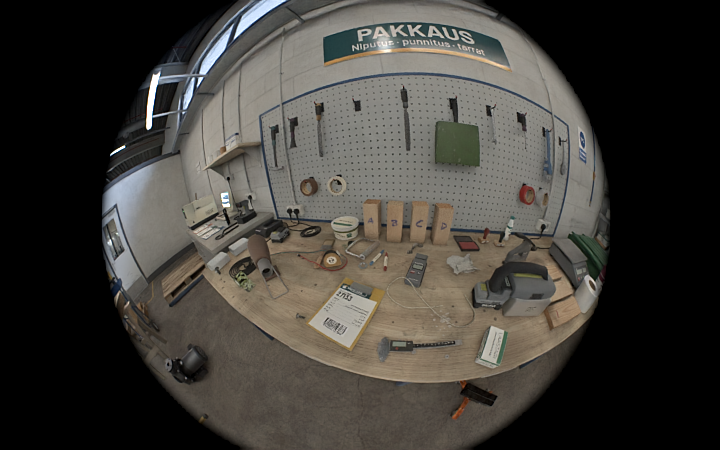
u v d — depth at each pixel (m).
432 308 0.382
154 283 0.967
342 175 0.852
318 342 0.318
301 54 0.546
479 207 0.667
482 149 0.536
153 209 1.211
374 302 0.435
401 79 0.510
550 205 0.420
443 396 0.418
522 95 0.264
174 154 1.548
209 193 1.614
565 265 0.205
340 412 0.428
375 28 0.363
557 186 0.352
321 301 0.454
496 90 0.337
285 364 0.758
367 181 0.823
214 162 0.929
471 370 0.168
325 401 0.508
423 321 0.348
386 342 0.307
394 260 0.621
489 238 0.653
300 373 0.706
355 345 0.310
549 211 0.436
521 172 0.475
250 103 0.808
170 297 0.837
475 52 0.262
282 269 0.609
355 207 0.945
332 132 0.750
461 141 0.512
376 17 0.302
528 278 0.227
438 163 0.658
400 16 0.261
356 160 0.787
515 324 0.212
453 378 0.170
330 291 0.495
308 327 0.362
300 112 0.737
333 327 0.360
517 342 0.158
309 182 0.861
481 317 0.296
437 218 0.630
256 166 1.068
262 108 0.810
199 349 0.483
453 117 0.503
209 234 0.890
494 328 0.223
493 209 0.636
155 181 1.169
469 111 0.474
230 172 1.223
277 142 0.875
